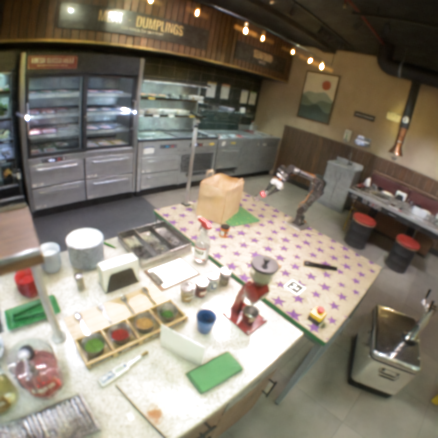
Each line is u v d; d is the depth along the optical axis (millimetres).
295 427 1339
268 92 5596
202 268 1263
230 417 1031
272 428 1327
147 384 701
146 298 1018
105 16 2386
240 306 1021
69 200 3091
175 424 605
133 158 3495
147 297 1024
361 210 4309
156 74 3938
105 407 602
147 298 1019
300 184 5585
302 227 2109
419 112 3503
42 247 1007
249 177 5612
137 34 2767
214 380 740
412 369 1330
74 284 1003
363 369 1520
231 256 1626
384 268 3193
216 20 3402
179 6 2915
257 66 4401
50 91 2532
